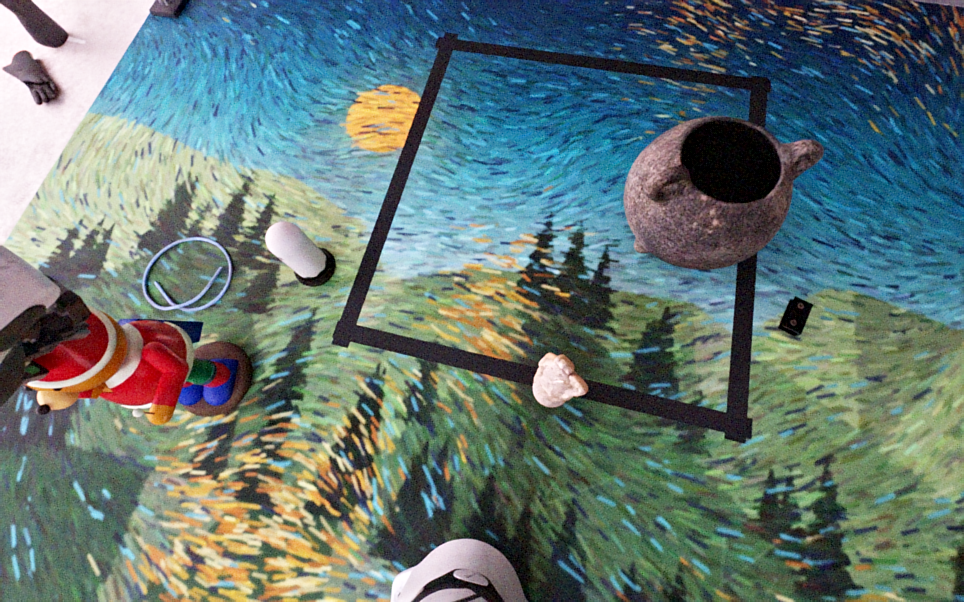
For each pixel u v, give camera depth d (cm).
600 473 57.7
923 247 65.2
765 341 62.1
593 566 54.4
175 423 62.9
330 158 76.1
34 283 22.8
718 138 59.9
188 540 57.9
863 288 63.7
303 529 57.5
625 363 62.1
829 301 63.4
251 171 76.1
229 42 86.2
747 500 55.8
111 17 208.0
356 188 73.9
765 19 80.7
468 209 71.4
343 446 60.6
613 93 77.2
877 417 58.1
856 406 58.7
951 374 59.3
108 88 84.1
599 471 57.8
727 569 53.5
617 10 83.4
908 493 55.1
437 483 58.4
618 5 83.8
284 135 78.2
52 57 201.7
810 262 65.4
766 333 62.4
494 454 59.2
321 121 78.8
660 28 81.4
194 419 62.9
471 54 81.9
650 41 80.5
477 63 81.1
